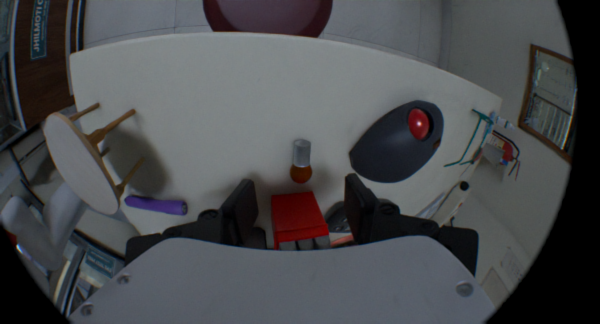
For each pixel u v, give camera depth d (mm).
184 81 129
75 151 59
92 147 70
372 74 147
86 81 108
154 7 668
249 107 144
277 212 159
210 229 58
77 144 58
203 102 137
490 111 236
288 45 130
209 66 128
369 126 168
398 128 138
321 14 362
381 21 850
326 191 194
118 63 111
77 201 163
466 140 236
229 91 137
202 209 182
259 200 185
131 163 148
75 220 134
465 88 179
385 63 145
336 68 141
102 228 347
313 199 176
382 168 148
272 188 180
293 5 344
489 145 277
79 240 245
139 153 145
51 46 313
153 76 122
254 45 127
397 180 148
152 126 137
